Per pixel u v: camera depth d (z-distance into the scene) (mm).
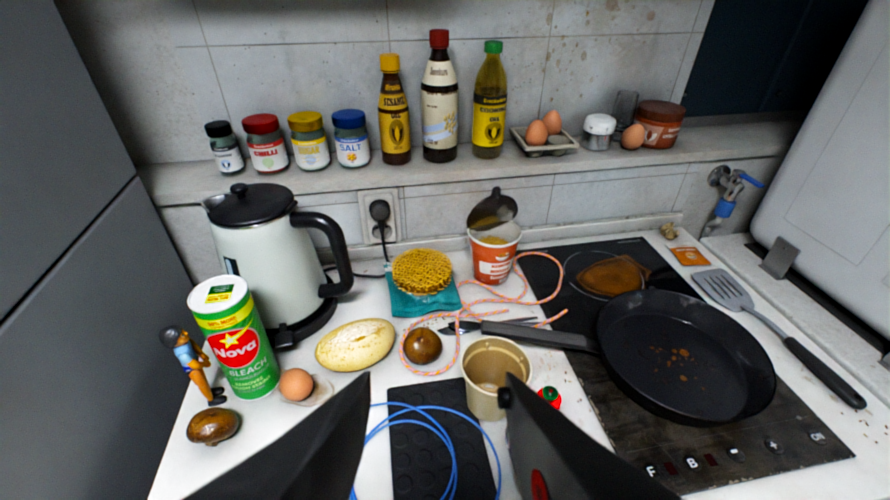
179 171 755
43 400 426
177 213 723
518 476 104
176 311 708
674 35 817
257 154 717
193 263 788
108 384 524
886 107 630
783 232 814
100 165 553
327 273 804
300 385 558
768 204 840
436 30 677
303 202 749
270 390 588
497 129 771
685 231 931
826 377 604
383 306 733
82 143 524
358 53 730
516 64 793
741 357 625
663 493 69
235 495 67
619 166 826
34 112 454
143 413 588
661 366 622
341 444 92
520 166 783
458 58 767
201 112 739
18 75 438
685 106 923
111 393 528
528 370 533
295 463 75
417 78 774
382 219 761
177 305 714
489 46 698
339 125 717
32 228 435
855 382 614
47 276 450
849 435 548
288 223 593
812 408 579
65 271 474
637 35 804
